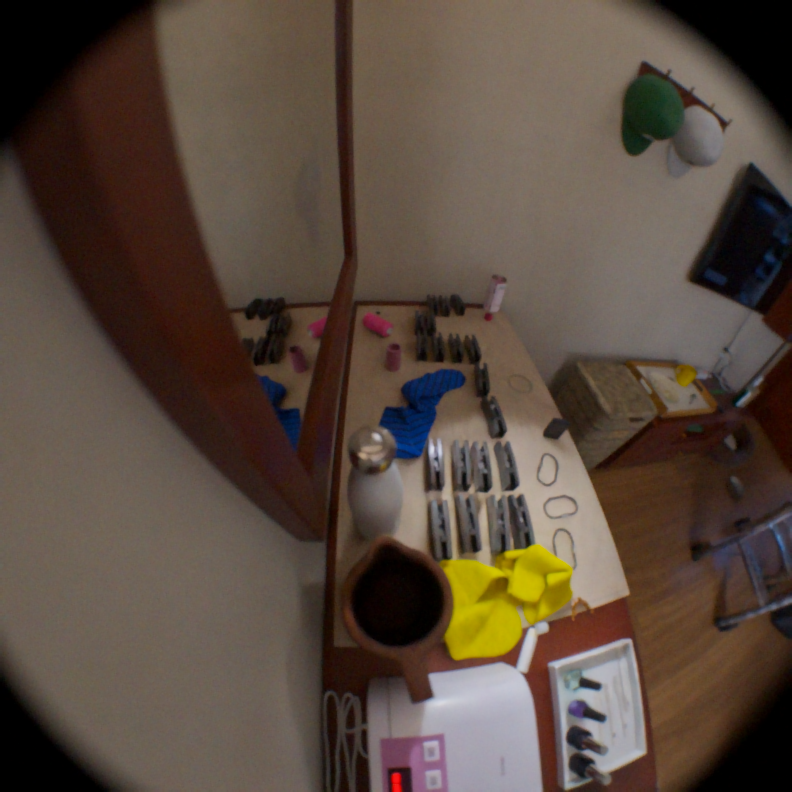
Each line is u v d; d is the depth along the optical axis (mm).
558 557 392
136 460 80
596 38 266
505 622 327
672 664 652
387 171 608
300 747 161
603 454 1144
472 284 896
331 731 229
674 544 1030
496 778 144
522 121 489
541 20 264
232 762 75
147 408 87
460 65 388
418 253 805
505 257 816
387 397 606
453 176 622
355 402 593
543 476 492
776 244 513
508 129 511
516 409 600
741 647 578
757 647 536
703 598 814
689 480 1277
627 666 259
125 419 76
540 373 1259
